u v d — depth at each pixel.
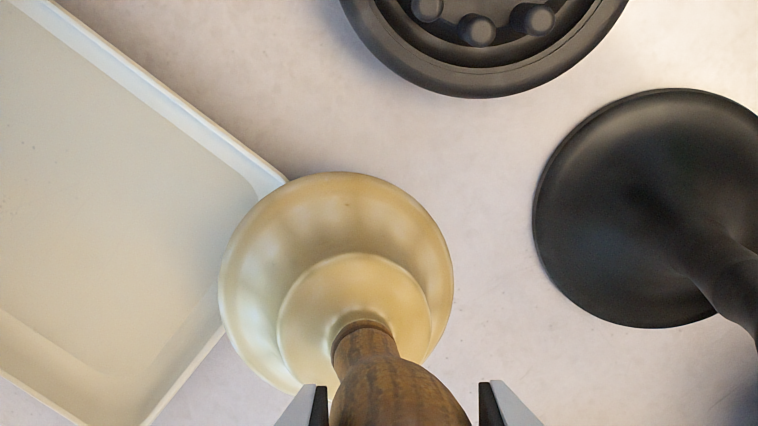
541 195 0.276
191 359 0.292
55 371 0.308
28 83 0.276
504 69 0.230
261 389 0.315
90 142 0.282
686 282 0.265
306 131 0.280
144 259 0.295
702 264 0.218
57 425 0.326
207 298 0.298
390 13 0.231
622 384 0.305
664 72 0.266
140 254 0.295
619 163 0.264
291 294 0.200
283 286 0.209
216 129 0.261
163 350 0.307
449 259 0.255
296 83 0.275
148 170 0.284
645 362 0.301
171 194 0.286
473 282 0.295
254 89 0.276
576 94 0.270
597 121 0.267
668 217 0.246
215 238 0.291
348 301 0.195
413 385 0.124
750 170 0.265
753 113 0.265
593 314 0.290
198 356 0.289
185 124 0.276
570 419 0.311
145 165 0.283
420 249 0.240
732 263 0.206
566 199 0.274
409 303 0.202
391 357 0.143
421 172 0.282
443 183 0.283
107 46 0.254
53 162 0.285
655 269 0.257
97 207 0.290
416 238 0.241
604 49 0.265
